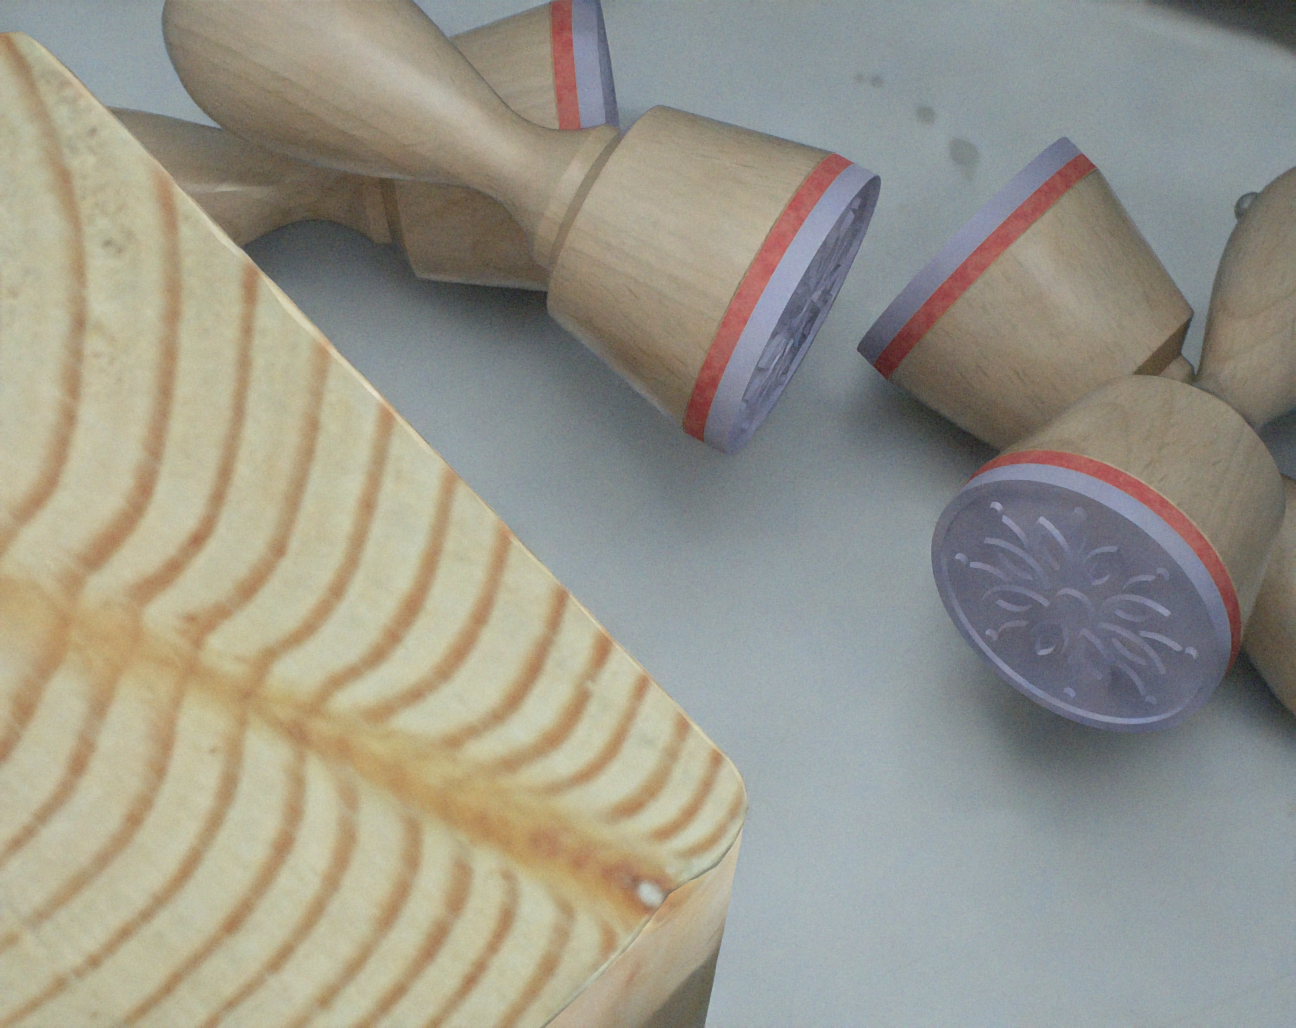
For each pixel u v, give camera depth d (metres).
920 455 0.475
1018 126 0.486
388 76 0.428
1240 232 0.460
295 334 0.262
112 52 0.488
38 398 0.261
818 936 0.459
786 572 0.470
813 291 0.427
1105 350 0.442
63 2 0.490
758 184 0.416
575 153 0.426
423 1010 0.250
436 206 0.450
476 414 0.475
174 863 0.253
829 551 0.471
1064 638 0.427
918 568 0.471
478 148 0.431
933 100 0.487
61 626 0.257
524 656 0.256
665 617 0.469
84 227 0.265
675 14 0.490
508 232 0.450
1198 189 0.484
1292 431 0.476
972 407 0.450
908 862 0.461
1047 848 0.462
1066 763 0.464
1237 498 0.418
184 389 0.261
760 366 0.420
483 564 0.258
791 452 0.474
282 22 0.427
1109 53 0.489
